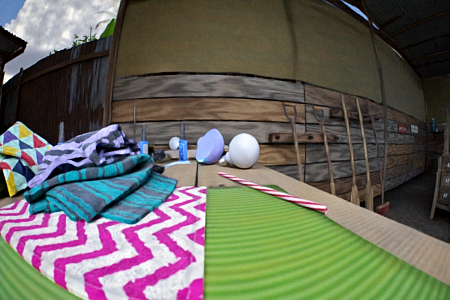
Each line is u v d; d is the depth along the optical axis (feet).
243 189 0.785
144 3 3.979
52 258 0.168
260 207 0.563
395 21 4.881
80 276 0.167
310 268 0.243
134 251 0.279
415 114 6.370
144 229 0.372
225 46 4.389
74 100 4.712
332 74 4.932
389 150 5.627
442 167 1.941
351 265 0.213
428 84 6.055
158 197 0.577
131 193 0.555
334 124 4.956
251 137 1.297
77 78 4.693
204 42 4.321
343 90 5.031
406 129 5.988
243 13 4.413
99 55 4.688
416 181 5.981
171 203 0.563
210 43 4.341
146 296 0.177
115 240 0.301
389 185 5.765
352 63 5.075
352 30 5.095
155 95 4.168
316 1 4.774
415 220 2.737
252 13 4.448
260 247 0.335
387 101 5.556
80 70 4.697
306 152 4.821
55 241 0.218
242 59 4.483
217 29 4.342
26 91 4.088
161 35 4.131
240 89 4.466
